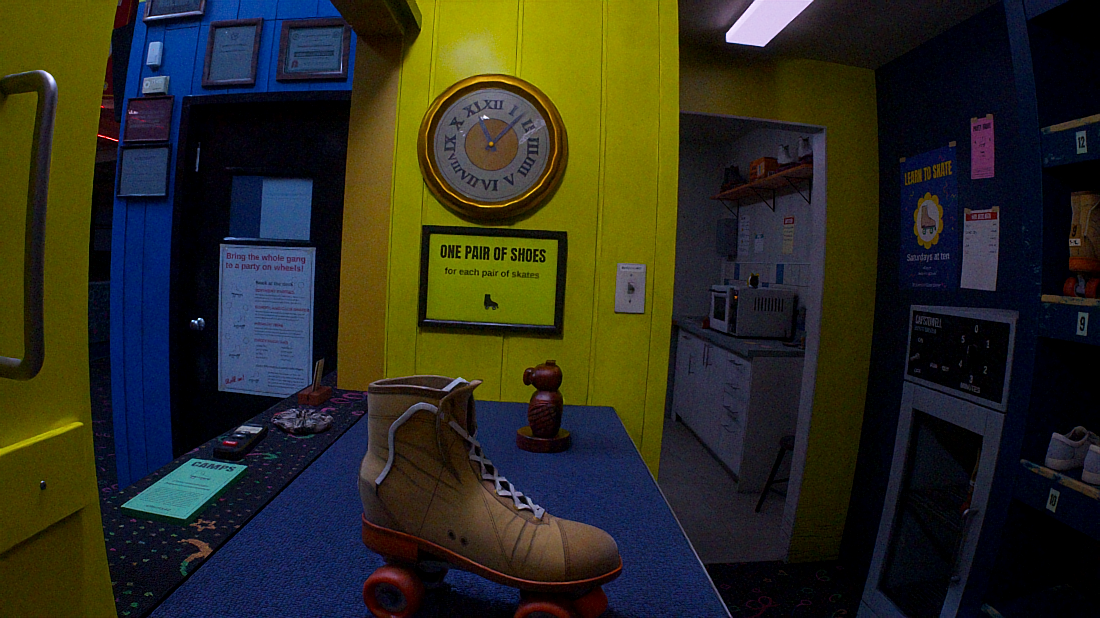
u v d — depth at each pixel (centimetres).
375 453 54.6
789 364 363.1
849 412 262.0
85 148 37.2
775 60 259.8
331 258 282.6
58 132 34.1
